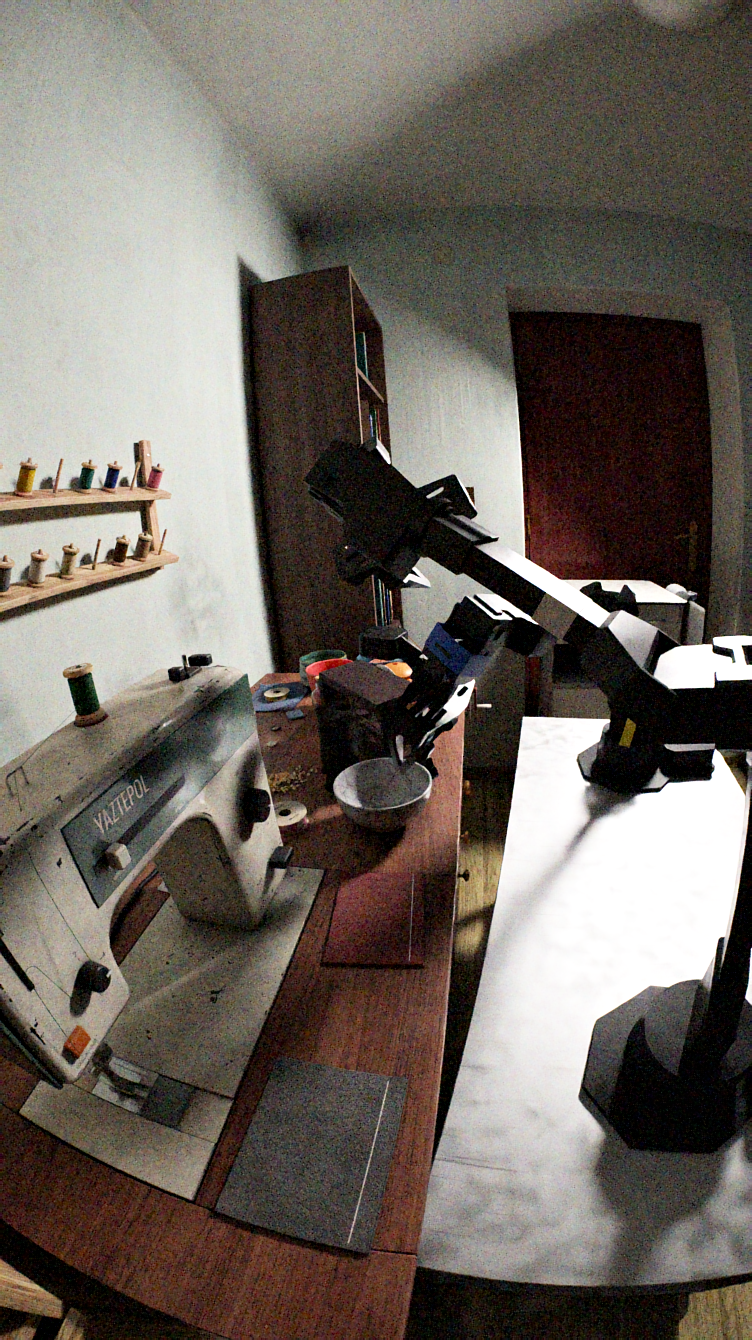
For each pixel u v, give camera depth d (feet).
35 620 1.814
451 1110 1.123
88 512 2.131
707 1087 0.850
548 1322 0.895
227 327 3.354
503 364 5.093
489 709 3.577
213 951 1.408
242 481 3.900
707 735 0.747
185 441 2.984
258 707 3.534
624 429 5.843
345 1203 0.631
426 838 1.989
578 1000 1.475
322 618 4.540
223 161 2.691
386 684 2.623
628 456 5.960
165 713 1.140
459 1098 1.164
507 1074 1.229
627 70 1.692
